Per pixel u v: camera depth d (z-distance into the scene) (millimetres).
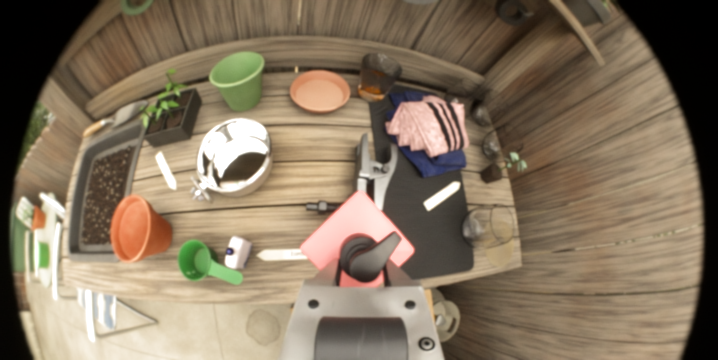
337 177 397
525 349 589
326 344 76
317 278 148
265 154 371
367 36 386
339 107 421
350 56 400
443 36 366
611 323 258
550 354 468
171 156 322
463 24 311
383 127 432
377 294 118
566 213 463
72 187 206
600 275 332
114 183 305
